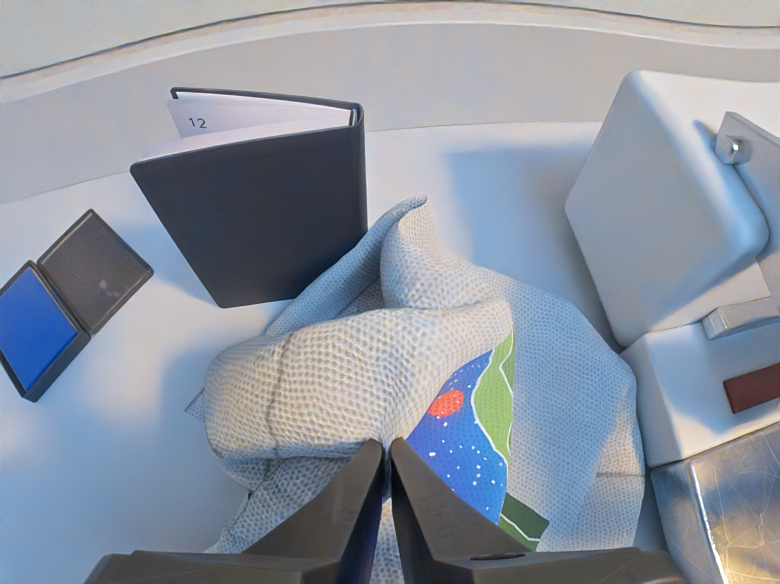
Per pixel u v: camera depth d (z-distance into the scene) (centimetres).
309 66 25.8
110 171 29.8
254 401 12.6
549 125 32.7
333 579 5.9
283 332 23.5
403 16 24.3
